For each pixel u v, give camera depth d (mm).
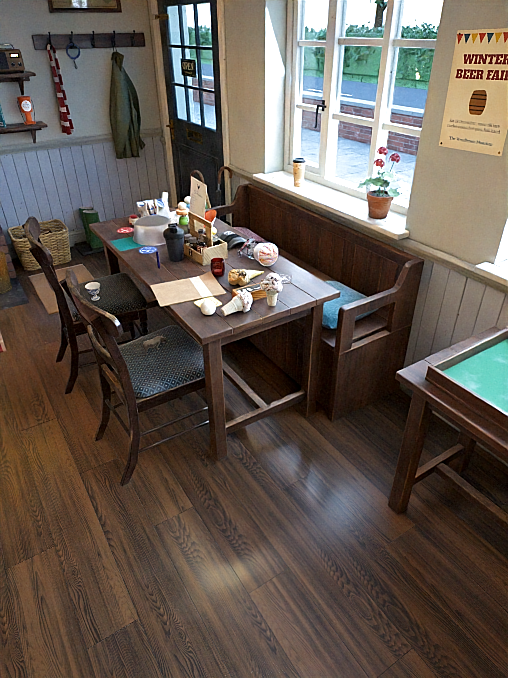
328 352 2362
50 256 2229
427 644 1603
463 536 1938
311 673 1535
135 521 2012
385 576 1801
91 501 2098
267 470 2234
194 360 2136
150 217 2672
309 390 2427
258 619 1676
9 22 3528
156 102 4348
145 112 4336
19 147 3909
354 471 2224
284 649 1595
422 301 2400
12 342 3160
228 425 2246
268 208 3250
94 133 4188
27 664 1565
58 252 4117
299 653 1584
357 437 2406
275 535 1950
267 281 1954
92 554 1888
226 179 3679
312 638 1622
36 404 2640
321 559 1861
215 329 1872
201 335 1837
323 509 2052
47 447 2370
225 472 2227
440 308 2319
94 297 2607
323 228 2790
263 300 2064
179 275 2278
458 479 1974
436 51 1935
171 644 1611
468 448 2108
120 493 2133
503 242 1961
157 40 3970
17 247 3940
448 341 2336
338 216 2708
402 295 2312
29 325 3338
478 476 2192
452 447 2118
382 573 1811
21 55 3561
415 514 2027
